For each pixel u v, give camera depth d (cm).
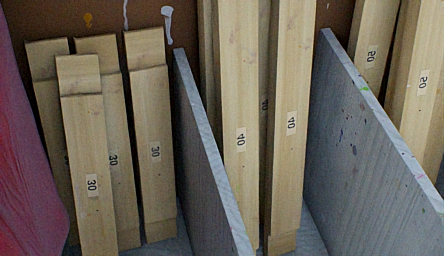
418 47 59.0
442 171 76.6
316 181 74.8
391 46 70.5
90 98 58.3
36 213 43.9
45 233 48.1
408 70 60.2
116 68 60.5
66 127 59.3
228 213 47.2
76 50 58.0
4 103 35.7
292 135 64.7
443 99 68.2
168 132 65.8
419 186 49.8
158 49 60.4
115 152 65.1
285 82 60.8
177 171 76.5
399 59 63.1
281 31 57.6
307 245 75.7
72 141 60.2
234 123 60.8
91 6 56.3
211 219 54.8
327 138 68.7
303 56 60.1
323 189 72.8
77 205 64.1
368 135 57.9
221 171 50.3
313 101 71.3
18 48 57.7
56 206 52.7
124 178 67.5
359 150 60.5
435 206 48.1
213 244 56.1
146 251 74.5
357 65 64.1
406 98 61.8
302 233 77.0
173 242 75.6
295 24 57.8
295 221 71.5
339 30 66.5
